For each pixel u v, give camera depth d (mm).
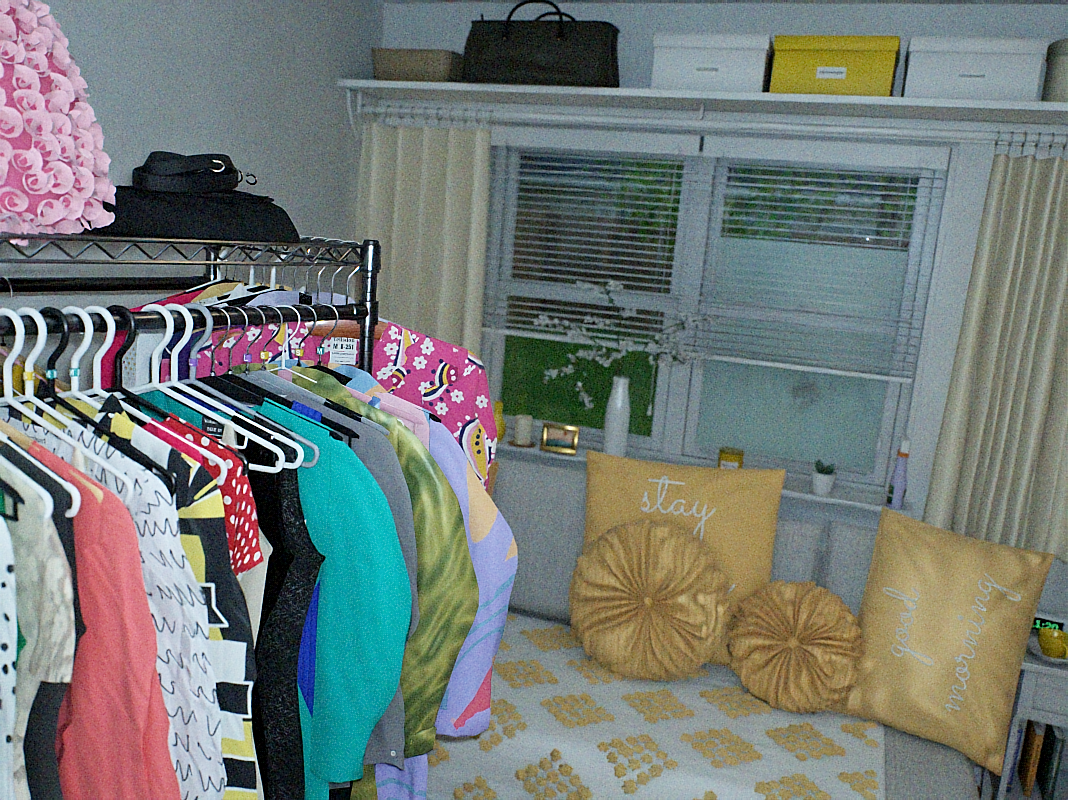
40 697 1116
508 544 1574
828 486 3008
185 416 1420
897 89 2855
